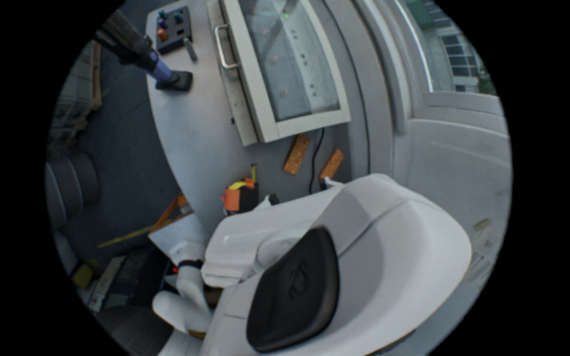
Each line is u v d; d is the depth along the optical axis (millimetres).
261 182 382
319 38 194
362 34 172
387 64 177
